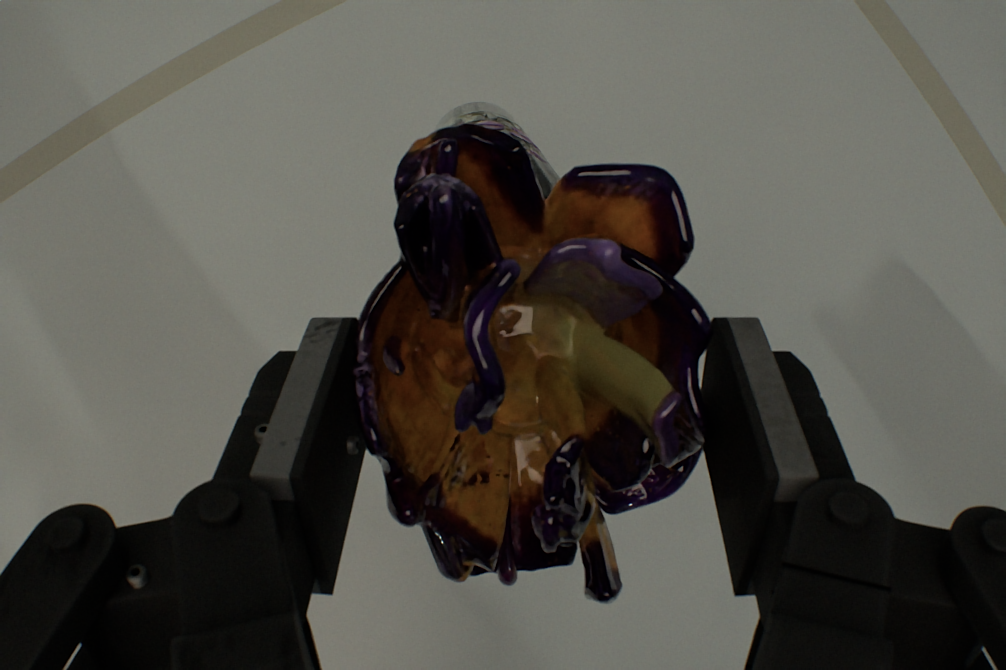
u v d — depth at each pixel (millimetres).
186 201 419
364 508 382
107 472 386
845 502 82
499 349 122
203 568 78
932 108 426
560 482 101
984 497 376
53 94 438
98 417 393
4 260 414
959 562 75
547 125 424
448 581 373
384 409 122
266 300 405
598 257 103
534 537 143
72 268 411
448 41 437
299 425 99
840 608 72
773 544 90
